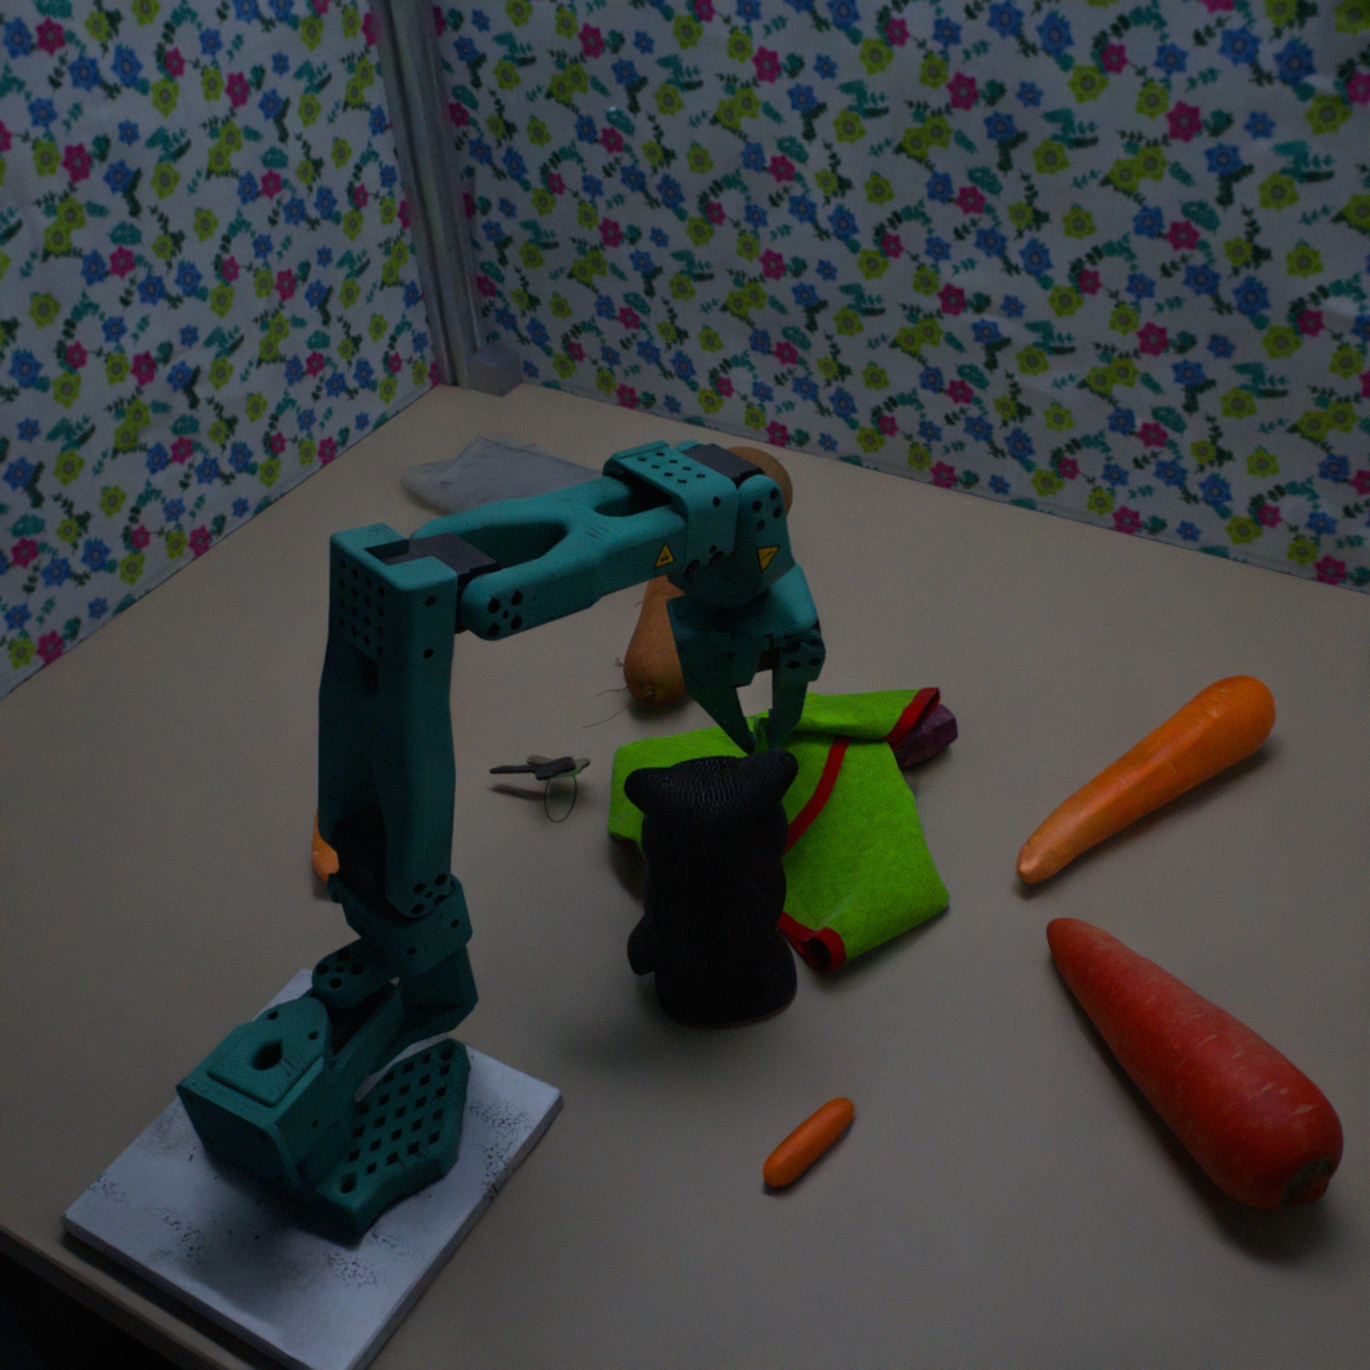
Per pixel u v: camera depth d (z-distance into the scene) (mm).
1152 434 925
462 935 618
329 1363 569
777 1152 627
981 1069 669
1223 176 814
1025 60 831
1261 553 935
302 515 1038
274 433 1035
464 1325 590
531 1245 615
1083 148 844
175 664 919
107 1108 676
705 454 641
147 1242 610
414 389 1149
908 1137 644
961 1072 668
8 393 847
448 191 1079
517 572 550
